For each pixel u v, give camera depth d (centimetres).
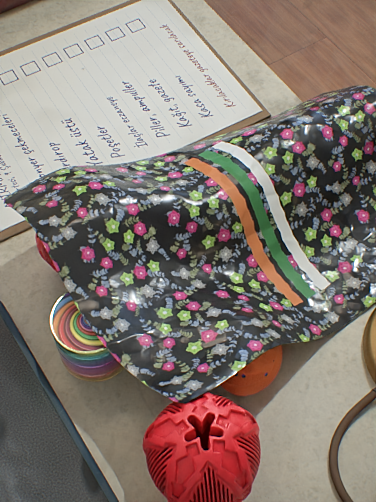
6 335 66.6
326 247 73.7
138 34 89.0
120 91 84.3
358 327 69.5
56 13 91.7
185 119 82.1
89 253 64.6
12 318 70.4
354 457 63.3
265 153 72.5
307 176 72.8
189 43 88.1
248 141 74.0
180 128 81.5
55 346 68.9
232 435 55.4
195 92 84.1
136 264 66.7
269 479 62.4
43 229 64.0
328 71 191.4
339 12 202.6
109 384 66.9
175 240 68.7
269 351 63.3
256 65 86.8
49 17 91.4
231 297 67.4
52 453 60.4
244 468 55.5
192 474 54.6
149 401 66.0
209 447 55.5
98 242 65.1
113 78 85.4
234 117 82.2
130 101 83.6
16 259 73.7
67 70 86.1
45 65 86.6
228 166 72.3
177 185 70.8
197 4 92.3
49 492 58.1
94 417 65.3
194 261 69.6
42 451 60.2
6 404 61.9
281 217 72.6
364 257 73.2
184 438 55.4
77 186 67.1
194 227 69.1
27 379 64.3
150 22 90.0
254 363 62.7
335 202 74.5
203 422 56.1
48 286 72.1
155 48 87.8
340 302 70.6
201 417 55.8
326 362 67.7
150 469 57.9
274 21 201.0
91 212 65.3
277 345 62.3
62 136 81.1
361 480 62.3
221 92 84.1
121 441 64.2
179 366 61.0
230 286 69.3
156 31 89.2
